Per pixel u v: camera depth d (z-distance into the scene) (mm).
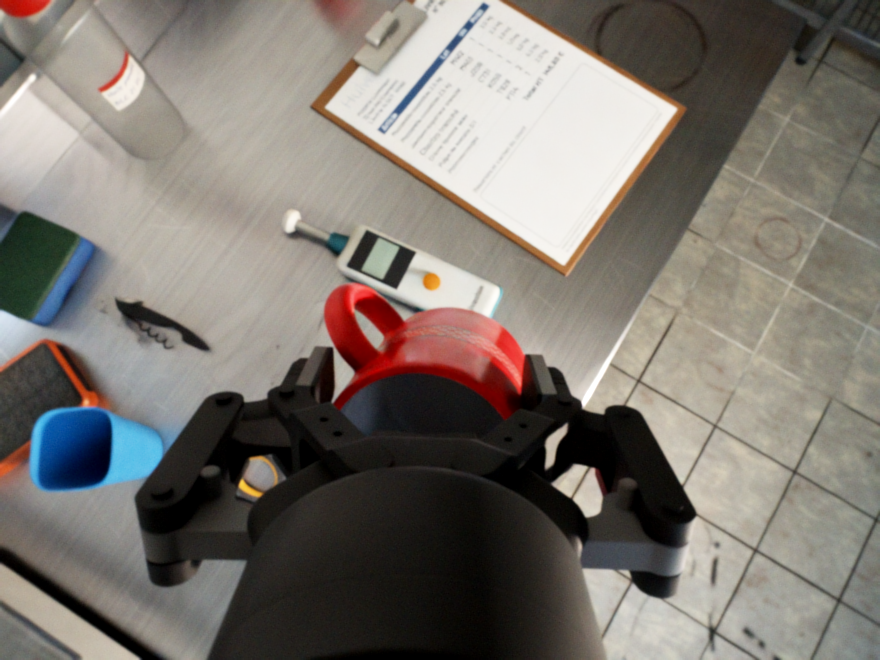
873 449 1432
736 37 658
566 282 603
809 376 1468
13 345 592
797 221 1549
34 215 586
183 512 148
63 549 553
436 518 107
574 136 631
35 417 560
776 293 1510
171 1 648
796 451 1432
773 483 1417
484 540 105
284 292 602
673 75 649
